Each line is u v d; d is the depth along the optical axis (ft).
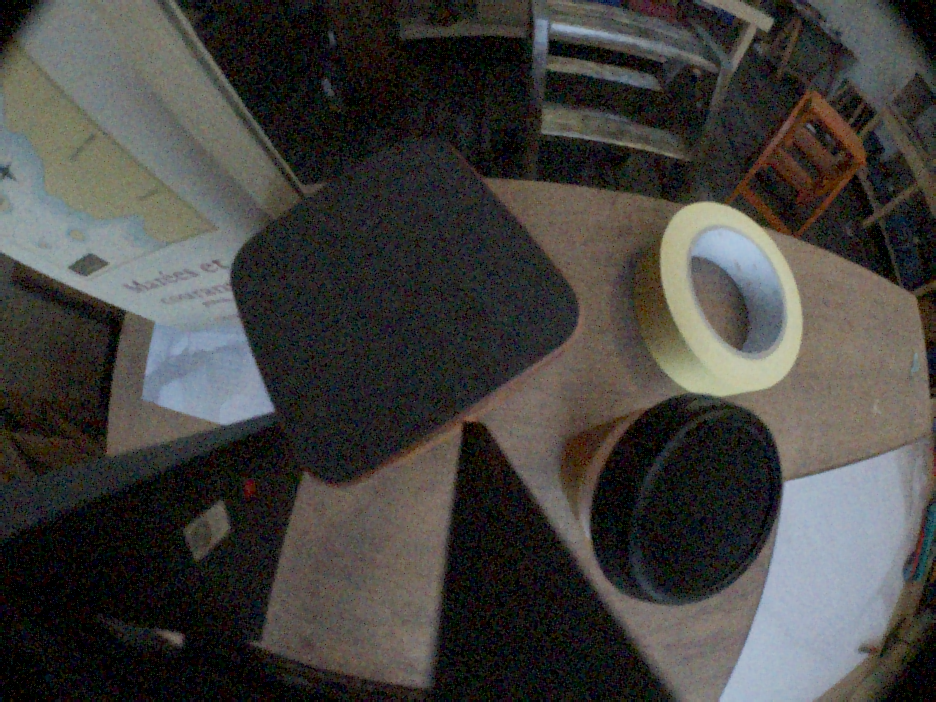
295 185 0.373
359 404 0.241
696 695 0.373
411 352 0.247
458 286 0.257
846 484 0.451
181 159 0.199
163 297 0.459
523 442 0.571
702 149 1.786
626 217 0.660
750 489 0.215
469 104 4.336
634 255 0.639
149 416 0.626
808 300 0.586
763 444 0.218
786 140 2.488
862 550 0.375
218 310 0.560
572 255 0.646
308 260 0.272
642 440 0.249
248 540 0.193
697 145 1.777
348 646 0.485
